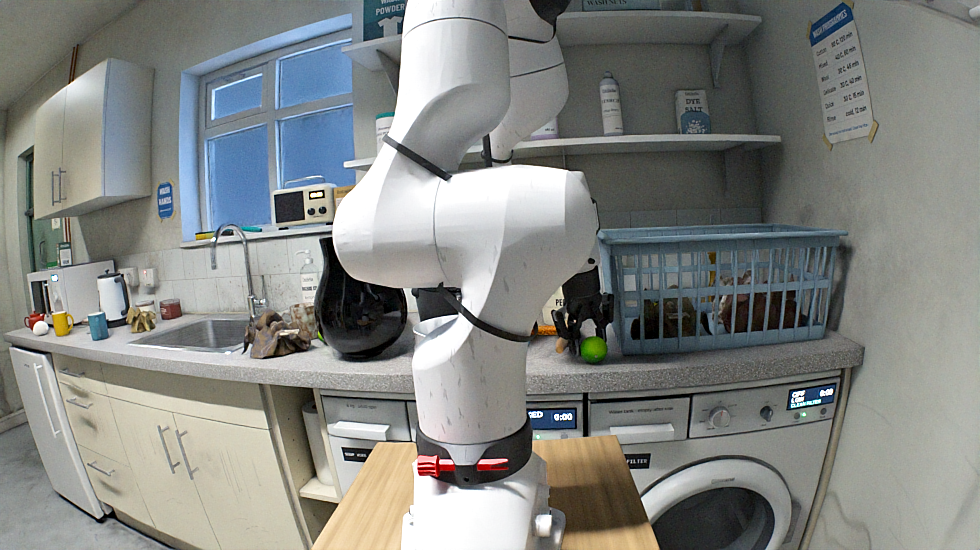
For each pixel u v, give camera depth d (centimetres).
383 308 97.3
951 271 46.5
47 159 145.5
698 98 120.6
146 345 115.4
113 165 144.0
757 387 84.3
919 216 54.7
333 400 99.4
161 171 166.6
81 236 183.6
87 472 130.3
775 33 100.2
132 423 115.9
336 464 102.5
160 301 160.6
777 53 102.1
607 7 112.3
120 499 126.7
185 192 169.4
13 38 122.8
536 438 92.6
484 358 39.4
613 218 139.2
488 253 37.2
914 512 47.7
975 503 32.4
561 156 138.4
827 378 81.0
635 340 90.8
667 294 87.6
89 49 169.5
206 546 118.4
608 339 105.0
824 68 79.4
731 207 133.1
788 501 81.6
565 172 38.4
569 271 38.6
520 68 59.0
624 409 88.8
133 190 157.0
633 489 51.5
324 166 169.8
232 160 176.8
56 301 140.9
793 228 100.6
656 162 135.4
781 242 81.3
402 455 65.0
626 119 135.1
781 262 119.0
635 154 136.1
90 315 120.5
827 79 79.3
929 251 52.4
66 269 144.5
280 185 173.2
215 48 154.7
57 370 123.9
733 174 123.7
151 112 163.6
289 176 172.9
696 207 135.1
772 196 122.1
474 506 37.8
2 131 193.5
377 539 44.8
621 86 133.8
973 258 40.7
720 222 133.6
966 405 40.2
